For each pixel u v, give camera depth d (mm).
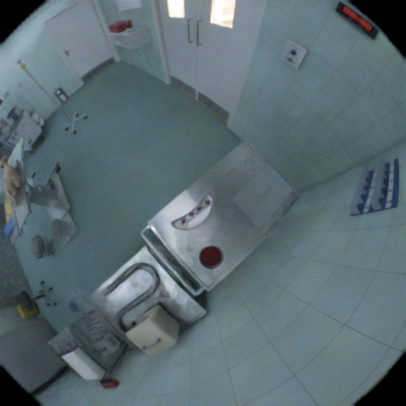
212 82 1417
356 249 371
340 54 281
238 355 404
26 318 950
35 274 1468
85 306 1437
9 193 701
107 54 1921
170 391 328
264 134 1422
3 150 1319
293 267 677
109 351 888
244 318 617
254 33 569
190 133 1836
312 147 1025
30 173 1785
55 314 1361
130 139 1830
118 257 1573
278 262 845
